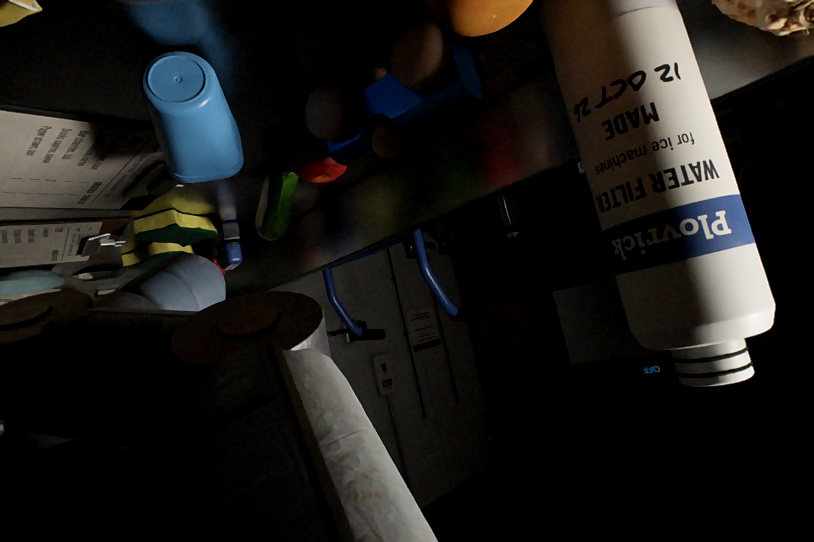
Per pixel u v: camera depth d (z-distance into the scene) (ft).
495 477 12.696
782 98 6.332
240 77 1.262
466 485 13.456
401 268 11.834
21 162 1.408
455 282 13.011
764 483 8.384
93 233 2.193
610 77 0.956
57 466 0.231
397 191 2.177
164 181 1.709
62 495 0.220
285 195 1.890
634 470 10.024
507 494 12.454
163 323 0.194
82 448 0.239
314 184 2.275
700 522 9.177
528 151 1.685
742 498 8.643
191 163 1.251
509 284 11.929
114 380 0.180
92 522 0.217
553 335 11.094
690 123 0.911
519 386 11.943
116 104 1.250
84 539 0.222
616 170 0.964
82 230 2.118
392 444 10.395
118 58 1.075
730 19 1.230
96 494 0.220
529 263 8.438
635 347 7.868
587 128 1.014
